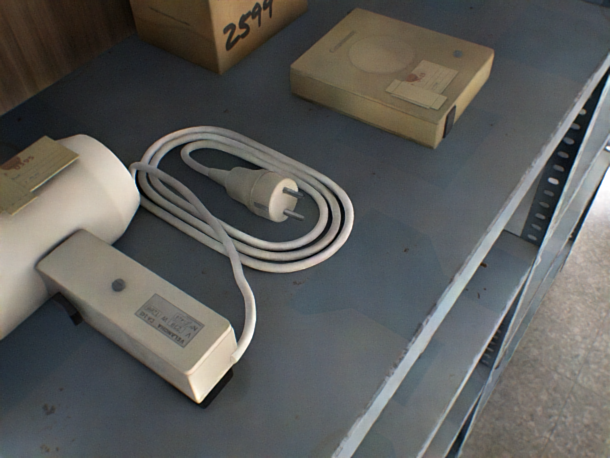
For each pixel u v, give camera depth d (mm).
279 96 583
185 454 356
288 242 453
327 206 486
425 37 587
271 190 450
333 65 560
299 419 369
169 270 447
